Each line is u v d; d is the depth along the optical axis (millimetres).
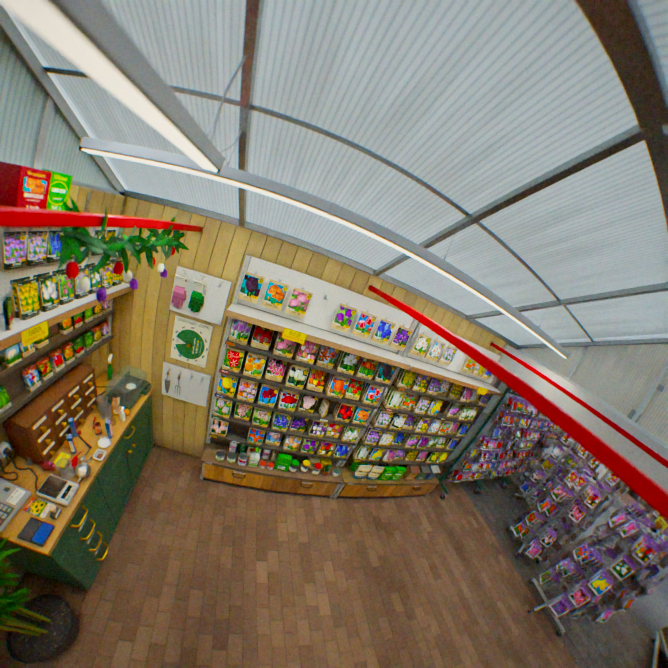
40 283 684
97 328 1367
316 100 604
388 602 1482
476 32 278
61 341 946
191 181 1147
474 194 842
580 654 871
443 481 3434
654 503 193
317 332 1865
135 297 1563
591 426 1339
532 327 1404
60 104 461
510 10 206
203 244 1545
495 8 214
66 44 85
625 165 378
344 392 2115
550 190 636
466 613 1415
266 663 828
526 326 1392
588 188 532
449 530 2482
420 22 297
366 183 993
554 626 1195
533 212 781
